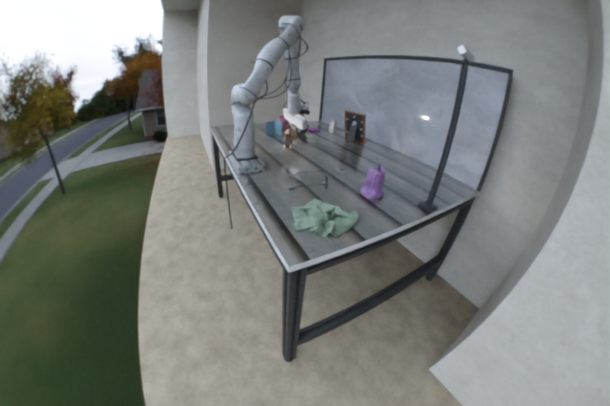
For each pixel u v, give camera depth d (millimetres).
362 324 1062
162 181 2388
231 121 2537
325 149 1328
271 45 794
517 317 444
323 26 1900
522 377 372
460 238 1196
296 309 635
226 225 1755
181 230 1641
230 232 1682
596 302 195
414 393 700
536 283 396
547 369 291
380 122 1563
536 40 488
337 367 851
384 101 1475
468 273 1156
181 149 3511
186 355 820
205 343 897
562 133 536
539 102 605
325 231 613
